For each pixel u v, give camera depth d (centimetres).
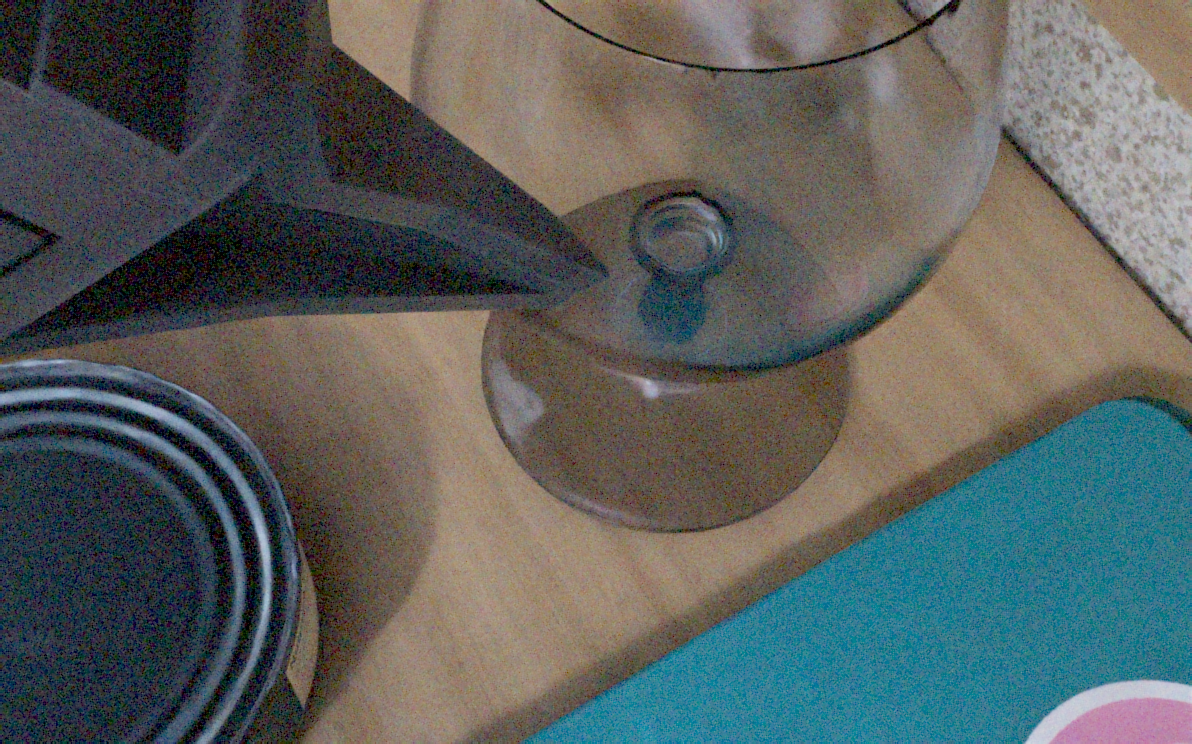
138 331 15.9
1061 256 30.9
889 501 28.1
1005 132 33.4
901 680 24.5
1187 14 25.4
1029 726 24.2
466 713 25.9
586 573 27.2
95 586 23.7
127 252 11.7
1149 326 30.1
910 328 29.9
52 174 10.9
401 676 26.2
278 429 28.4
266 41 11.1
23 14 10.4
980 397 29.2
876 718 24.1
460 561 27.2
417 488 27.9
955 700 24.3
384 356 29.2
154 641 23.3
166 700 22.9
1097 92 30.1
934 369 29.5
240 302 16.3
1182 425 27.5
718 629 24.8
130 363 29.0
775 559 27.4
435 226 15.8
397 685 26.1
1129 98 29.4
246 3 11.1
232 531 24.2
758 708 24.2
